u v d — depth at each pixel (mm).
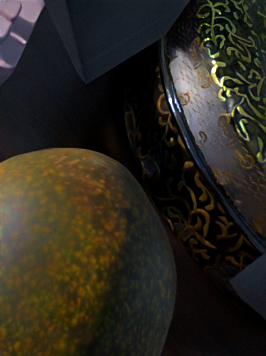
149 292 224
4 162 243
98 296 214
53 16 79
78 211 221
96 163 235
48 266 214
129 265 221
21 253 215
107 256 218
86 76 86
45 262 214
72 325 212
